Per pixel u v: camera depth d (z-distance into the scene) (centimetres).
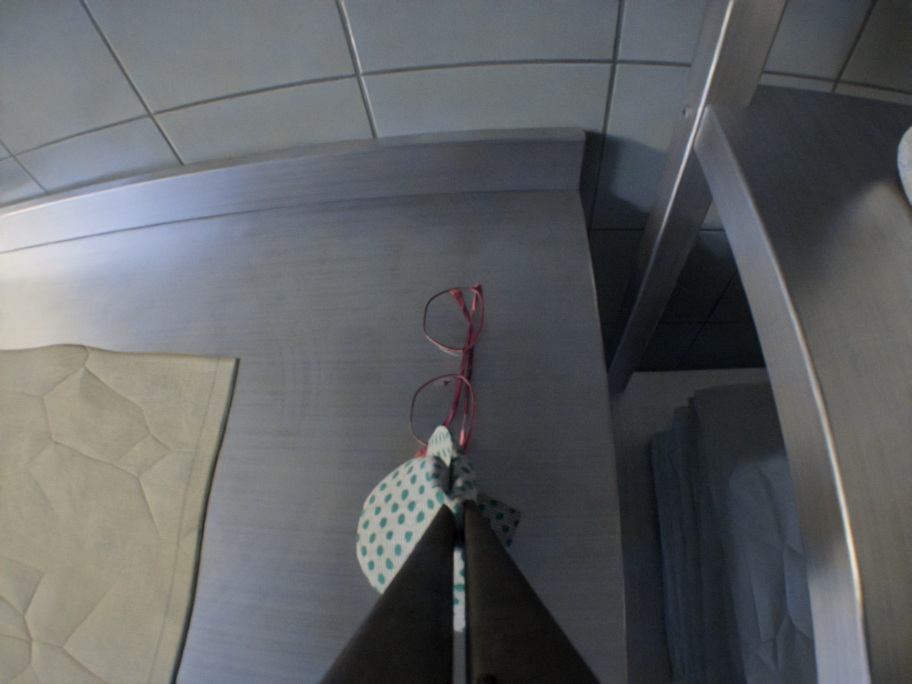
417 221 43.3
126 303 42.7
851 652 12.7
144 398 37.4
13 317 44.1
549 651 10.7
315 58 34.0
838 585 14.1
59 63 31.2
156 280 43.6
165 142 40.3
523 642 11.1
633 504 54.8
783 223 20.3
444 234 42.3
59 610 29.3
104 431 36.3
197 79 34.7
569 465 32.1
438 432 27.7
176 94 35.8
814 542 16.0
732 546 35.4
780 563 34.2
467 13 30.9
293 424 35.3
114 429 36.3
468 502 17.8
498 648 10.9
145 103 36.2
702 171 29.4
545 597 28.3
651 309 44.4
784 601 32.7
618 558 29.0
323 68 34.8
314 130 40.4
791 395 18.4
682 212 32.9
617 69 34.3
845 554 14.0
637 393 61.2
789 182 21.5
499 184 43.3
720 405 41.4
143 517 32.6
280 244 43.8
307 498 32.6
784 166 22.1
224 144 41.2
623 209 48.3
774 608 32.4
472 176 42.5
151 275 44.0
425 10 30.7
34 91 33.1
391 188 44.0
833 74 31.5
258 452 34.5
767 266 20.1
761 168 22.1
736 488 37.7
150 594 29.8
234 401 36.6
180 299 42.1
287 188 43.7
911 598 12.4
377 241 42.7
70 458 35.4
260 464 34.0
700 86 24.6
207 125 39.1
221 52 32.8
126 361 39.4
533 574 29.1
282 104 37.7
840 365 16.8
